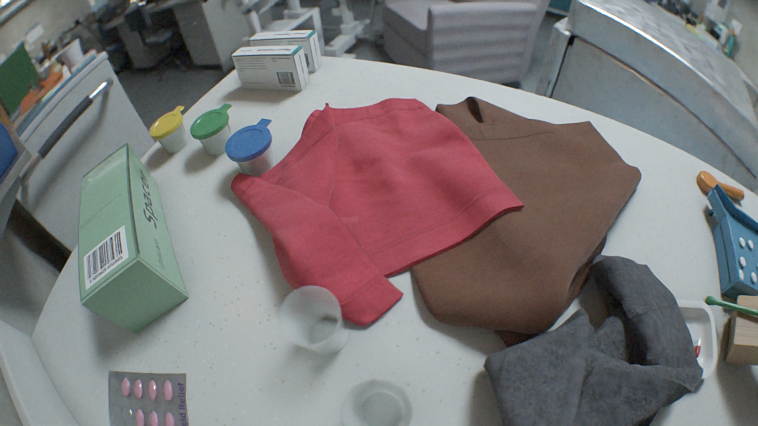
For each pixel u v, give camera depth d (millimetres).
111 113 646
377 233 251
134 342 197
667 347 144
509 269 199
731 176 353
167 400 168
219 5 1945
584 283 209
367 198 271
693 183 272
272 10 3338
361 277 220
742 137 303
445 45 1482
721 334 157
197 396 176
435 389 181
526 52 1676
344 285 212
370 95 375
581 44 559
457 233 240
